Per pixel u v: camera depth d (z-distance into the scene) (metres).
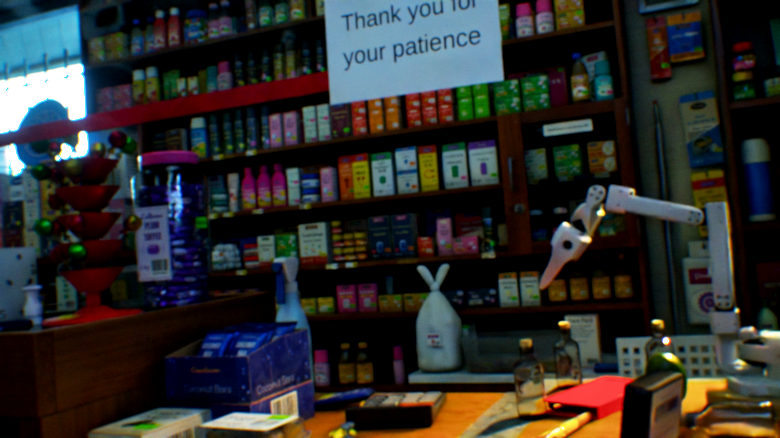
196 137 2.900
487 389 2.206
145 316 1.096
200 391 1.066
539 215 2.535
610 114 2.446
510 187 2.339
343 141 2.593
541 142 2.540
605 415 0.956
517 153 2.333
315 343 2.854
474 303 2.447
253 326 1.207
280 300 1.287
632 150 2.220
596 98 2.289
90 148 1.211
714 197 2.310
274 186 2.745
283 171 2.883
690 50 2.339
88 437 0.946
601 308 2.242
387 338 2.739
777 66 2.085
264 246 2.755
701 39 2.336
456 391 2.243
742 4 2.293
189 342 1.181
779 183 2.177
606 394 1.000
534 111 2.316
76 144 1.088
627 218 2.201
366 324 2.773
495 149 2.426
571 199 2.495
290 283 1.317
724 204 0.984
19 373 0.922
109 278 1.132
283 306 1.312
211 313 1.240
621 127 2.214
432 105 2.504
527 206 2.317
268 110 2.785
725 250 0.975
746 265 2.084
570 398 0.994
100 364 1.007
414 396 1.197
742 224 2.091
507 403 1.163
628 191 1.036
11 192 3.301
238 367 1.042
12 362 0.927
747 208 2.129
